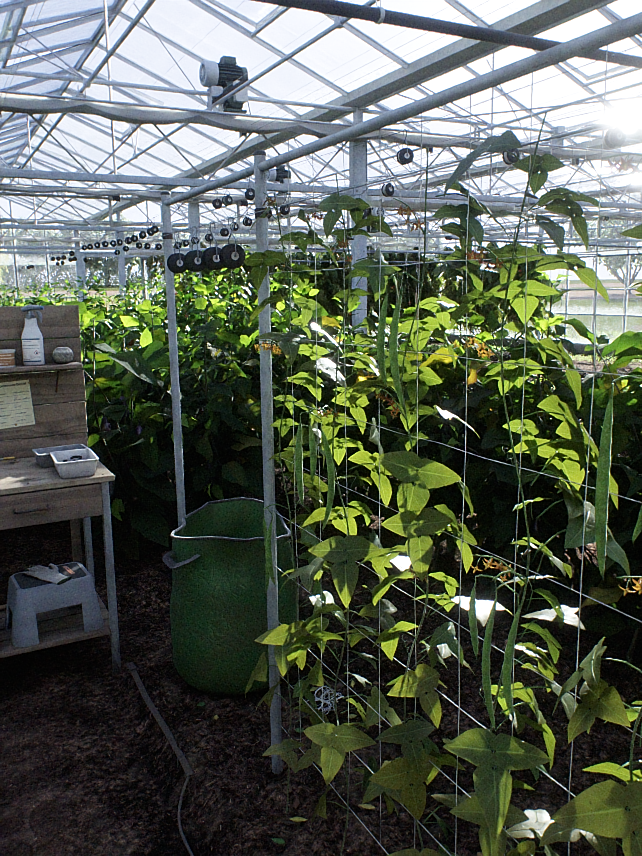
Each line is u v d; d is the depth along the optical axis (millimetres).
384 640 1568
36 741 2659
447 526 1521
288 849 2014
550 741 1386
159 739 2603
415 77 4942
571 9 3761
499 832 1180
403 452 1411
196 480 4213
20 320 3216
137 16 3488
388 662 3011
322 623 2087
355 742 1800
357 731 1815
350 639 1841
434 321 1505
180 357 4146
